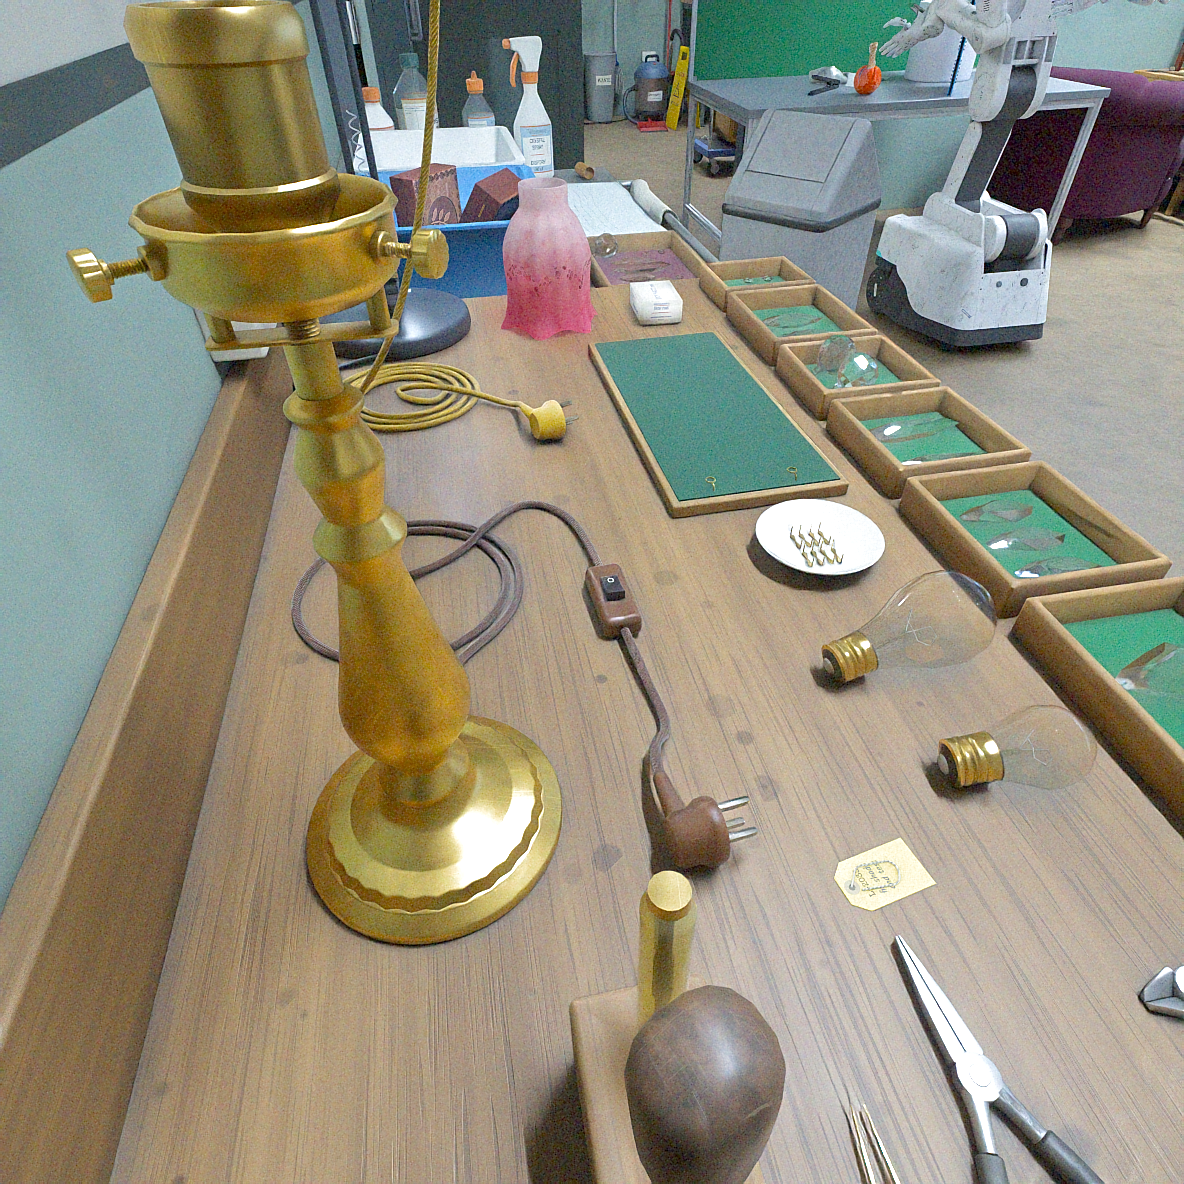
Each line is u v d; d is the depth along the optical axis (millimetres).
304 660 474
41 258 349
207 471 478
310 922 346
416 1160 278
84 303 383
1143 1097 291
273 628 497
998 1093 285
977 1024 311
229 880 362
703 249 1341
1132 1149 279
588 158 5713
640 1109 129
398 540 259
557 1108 290
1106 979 324
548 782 390
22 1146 233
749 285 904
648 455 639
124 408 410
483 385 772
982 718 432
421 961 332
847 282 2390
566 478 634
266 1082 298
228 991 324
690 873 362
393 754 304
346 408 225
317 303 185
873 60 3043
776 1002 317
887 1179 273
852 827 380
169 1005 320
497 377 787
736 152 4208
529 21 3506
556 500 609
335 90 689
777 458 629
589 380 779
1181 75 4109
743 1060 128
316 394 222
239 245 171
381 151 1512
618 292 977
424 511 599
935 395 690
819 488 599
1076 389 2671
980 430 650
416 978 326
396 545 258
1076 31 4095
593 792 397
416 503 608
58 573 325
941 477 576
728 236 2325
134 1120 289
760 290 891
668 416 688
